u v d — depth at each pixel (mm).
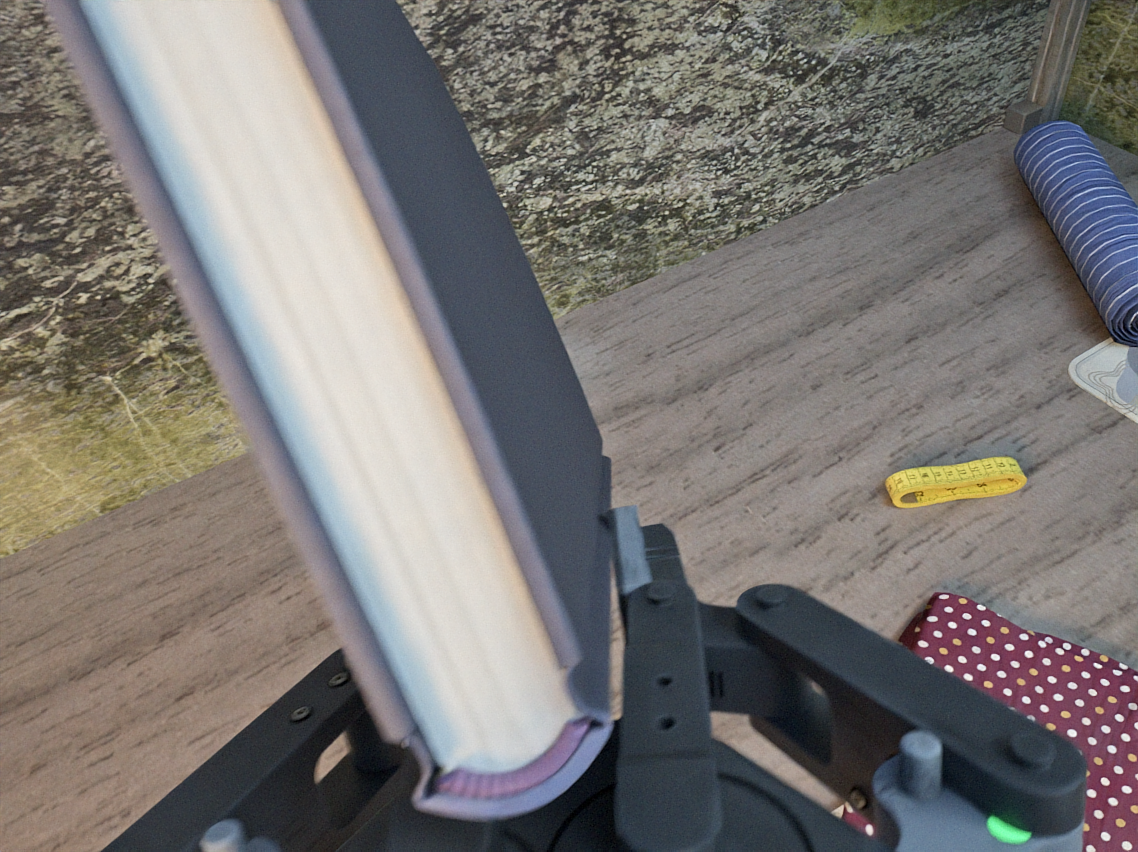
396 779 154
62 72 590
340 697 143
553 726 94
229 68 90
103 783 634
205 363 772
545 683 93
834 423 780
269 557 758
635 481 764
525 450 108
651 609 153
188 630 717
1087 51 997
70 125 612
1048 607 633
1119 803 522
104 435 770
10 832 617
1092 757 543
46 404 728
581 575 114
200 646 704
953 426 760
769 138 913
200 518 800
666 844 96
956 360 813
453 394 88
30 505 778
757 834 106
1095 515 681
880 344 841
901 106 973
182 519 802
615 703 626
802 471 748
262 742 136
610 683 101
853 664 131
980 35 962
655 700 122
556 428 159
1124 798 524
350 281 91
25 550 800
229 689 674
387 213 87
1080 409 755
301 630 703
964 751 111
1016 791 105
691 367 852
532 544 89
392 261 87
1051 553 663
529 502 95
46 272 664
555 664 90
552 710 94
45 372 711
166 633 717
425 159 131
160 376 760
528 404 131
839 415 785
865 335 852
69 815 621
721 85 845
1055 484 705
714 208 938
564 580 98
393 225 87
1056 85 1027
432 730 95
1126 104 982
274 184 90
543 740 94
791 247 962
